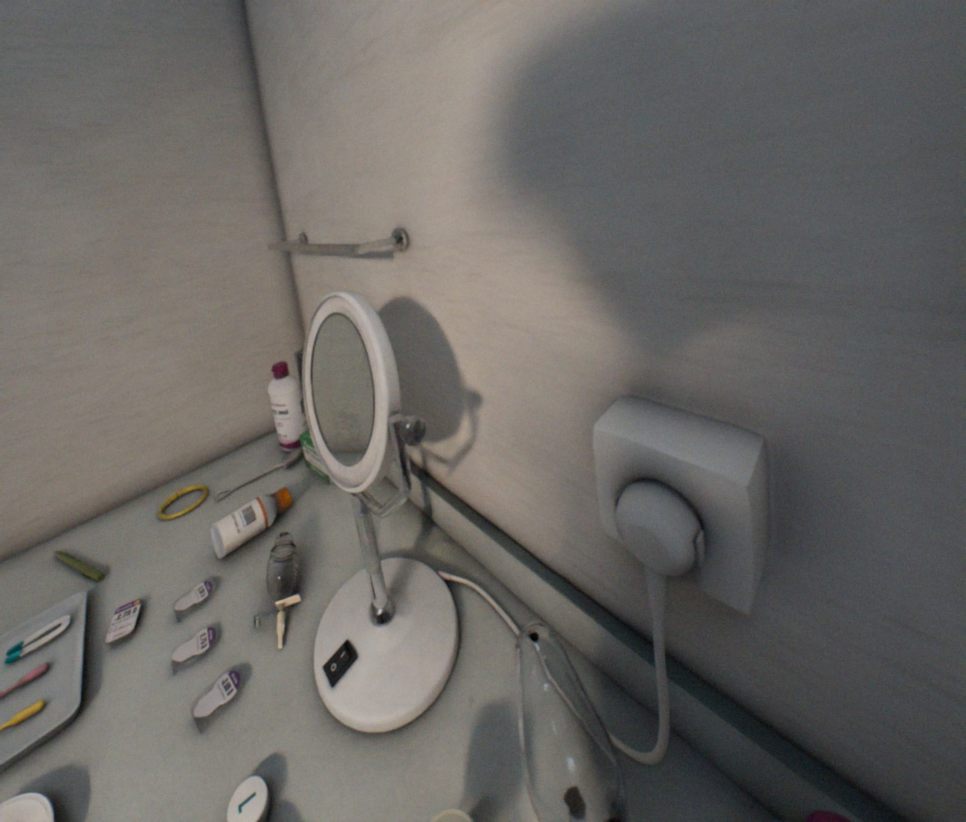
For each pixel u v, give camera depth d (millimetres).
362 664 324
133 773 276
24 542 529
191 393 682
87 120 597
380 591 350
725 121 193
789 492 197
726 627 234
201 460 688
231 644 372
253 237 762
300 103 617
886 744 176
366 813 245
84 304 589
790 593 203
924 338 151
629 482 221
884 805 179
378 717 289
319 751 282
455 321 400
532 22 269
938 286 146
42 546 530
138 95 643
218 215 722
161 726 307
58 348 567
